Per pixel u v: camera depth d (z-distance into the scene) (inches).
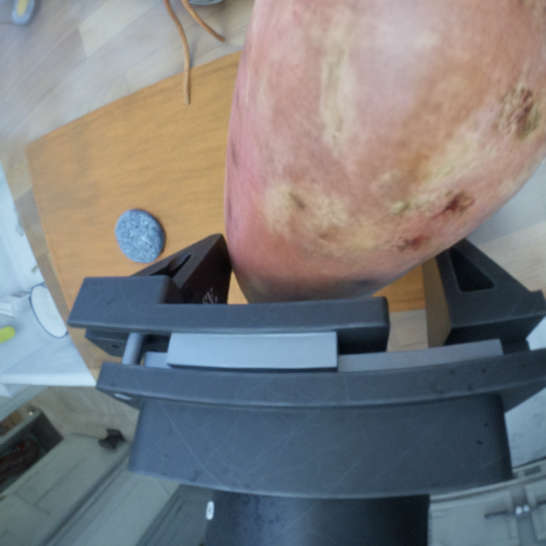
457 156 2.12
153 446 2.55
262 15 2.40
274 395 2.56
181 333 3.25
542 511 31.49
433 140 2.02
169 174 14.20
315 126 2.27
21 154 17.62
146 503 64.71
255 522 2.11
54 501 57.00
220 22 12.34
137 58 13.81
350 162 2.28
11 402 49.91
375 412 2.40
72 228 16.91
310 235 3.01
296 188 2.72
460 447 2.02
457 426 2.14
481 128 1.99
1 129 17.99
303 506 2.09
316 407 2.47
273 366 2.83
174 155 13.94
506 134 2.10
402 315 12.35
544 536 27.39
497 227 10.61
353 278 3.58
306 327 2.92
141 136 14.30
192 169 13.80
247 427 2.55
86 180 15.88
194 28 12.72
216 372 2.80
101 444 74.83
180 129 13.62
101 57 14.43
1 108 17.68
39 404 91.83
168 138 13.88
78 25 14.56
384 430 2.29
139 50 13.71
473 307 3.54
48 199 17.19
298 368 2.79
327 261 3.24
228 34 12.34
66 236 17.22
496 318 3.37
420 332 12.24
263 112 2.61
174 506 67.75
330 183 2.48
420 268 11.65
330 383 2.53
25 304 32.76
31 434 101.35
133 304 3.50
